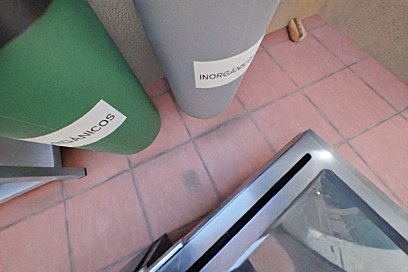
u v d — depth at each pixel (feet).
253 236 0.830
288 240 0.828
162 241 1.263
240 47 0.819
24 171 1.147
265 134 1.790
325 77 2.021
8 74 0.466
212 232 0.836
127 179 1.702
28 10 0.435
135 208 1.589
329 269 0.779
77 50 0.612
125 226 1.535
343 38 2.245
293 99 1.933
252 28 0.731
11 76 0.474
